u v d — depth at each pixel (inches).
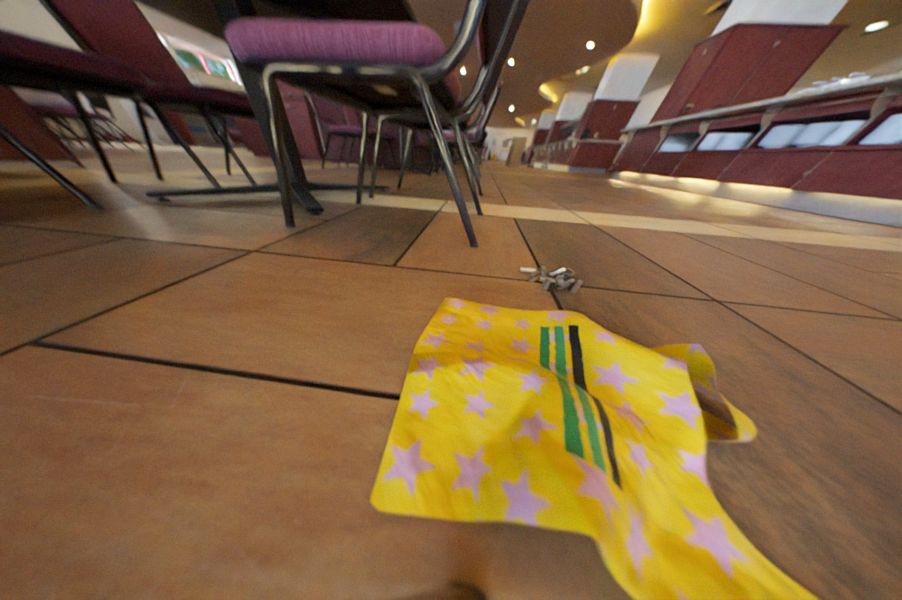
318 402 8.32
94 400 7.90
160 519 5.55
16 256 16.20
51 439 6.83
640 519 5.50
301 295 14.16
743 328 13.98
